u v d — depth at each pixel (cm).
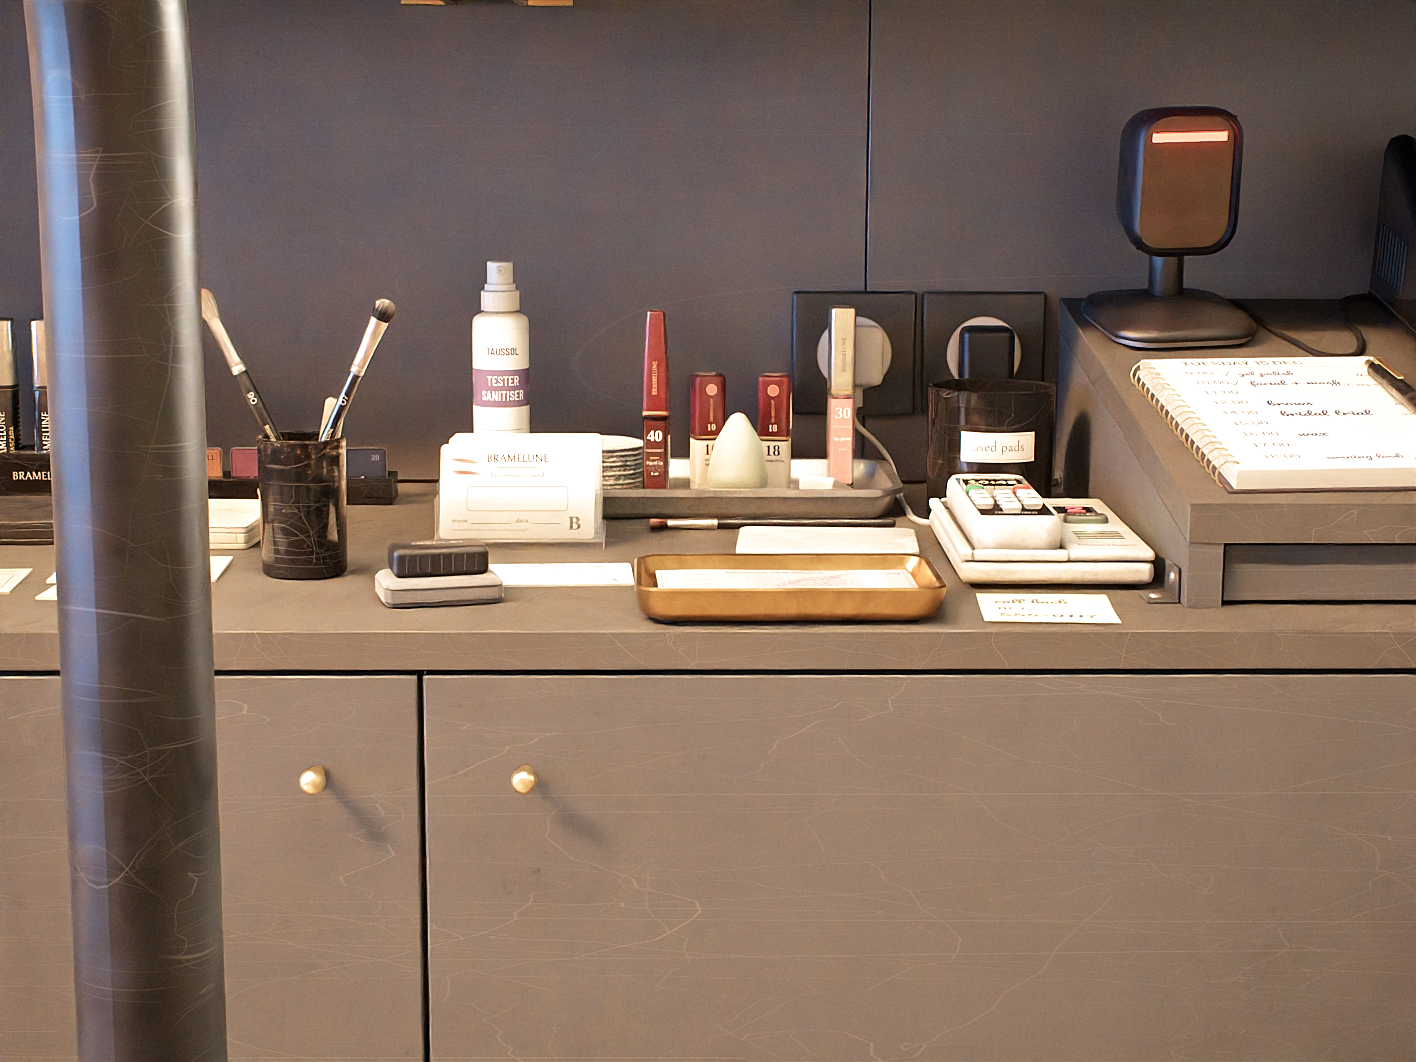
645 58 153.8
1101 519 131.2
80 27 41.5
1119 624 115.5
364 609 118.1
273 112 153.8
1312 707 115.4
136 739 44.0
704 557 122.6
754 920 116.6
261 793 114.8
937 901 116.7
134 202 42.3
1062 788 115.8
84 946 45.1
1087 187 156.1
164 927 44.8
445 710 114.3
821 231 156.1
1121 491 135.6
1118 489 136.5
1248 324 145.4
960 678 114.7
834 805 115.7
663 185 155.3
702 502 144.1
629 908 116.4
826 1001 117.5
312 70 153.4
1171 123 142.9
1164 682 115.0
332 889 115.8
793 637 113.9
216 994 46.0
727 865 116.1
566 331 156.9
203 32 152.8
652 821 115.6
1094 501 138.8
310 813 115.1
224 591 122.4
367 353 123.7
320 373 157.0
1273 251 157.2
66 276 42.6
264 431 126.0
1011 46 154.3
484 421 148.5
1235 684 115.1
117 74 41.8
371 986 116.7
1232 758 115.8
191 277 43.5
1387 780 116.2
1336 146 156.0
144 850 44.4
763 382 151.3
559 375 157.4
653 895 116.3
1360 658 114.8
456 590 118.7
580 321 156.8
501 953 116.6
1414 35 154.8
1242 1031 118.4
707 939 116.8
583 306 156.6
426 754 114.7
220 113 153.7
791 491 143.6
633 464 150.6
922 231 156.3
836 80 154.4
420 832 115.7
